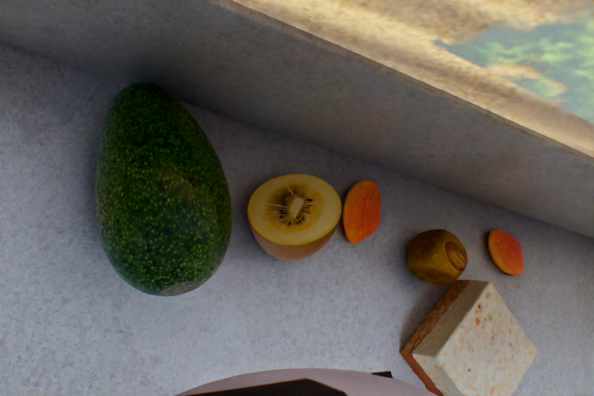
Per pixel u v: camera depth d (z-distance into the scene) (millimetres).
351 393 79
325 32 250
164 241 258
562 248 494
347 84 288
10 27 282
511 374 397
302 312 367
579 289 498
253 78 299
